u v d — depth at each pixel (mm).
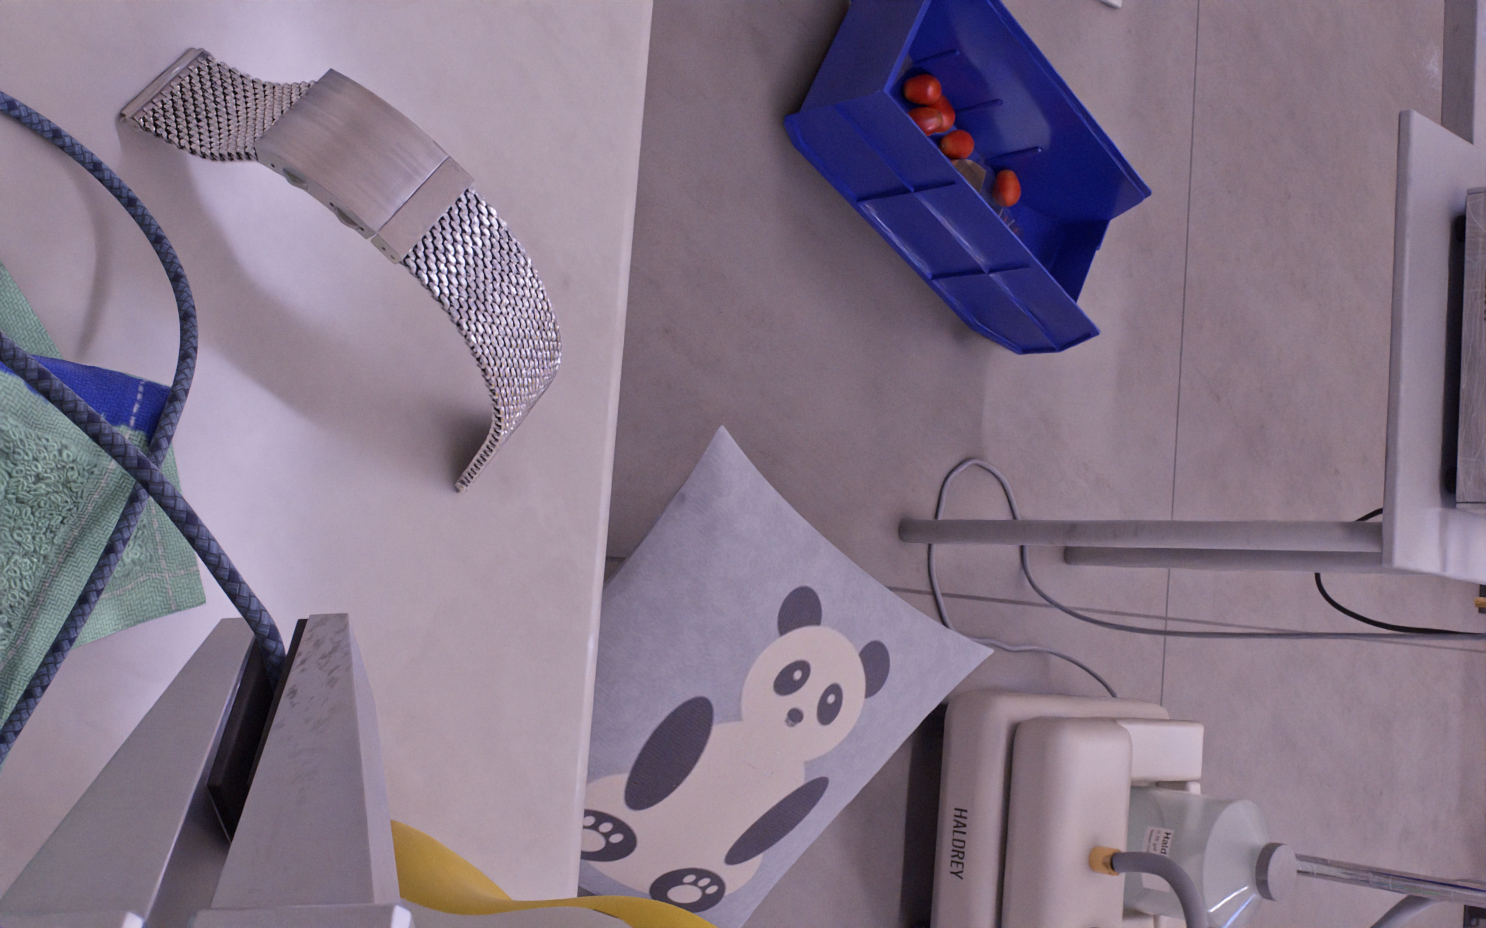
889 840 1887
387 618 360
